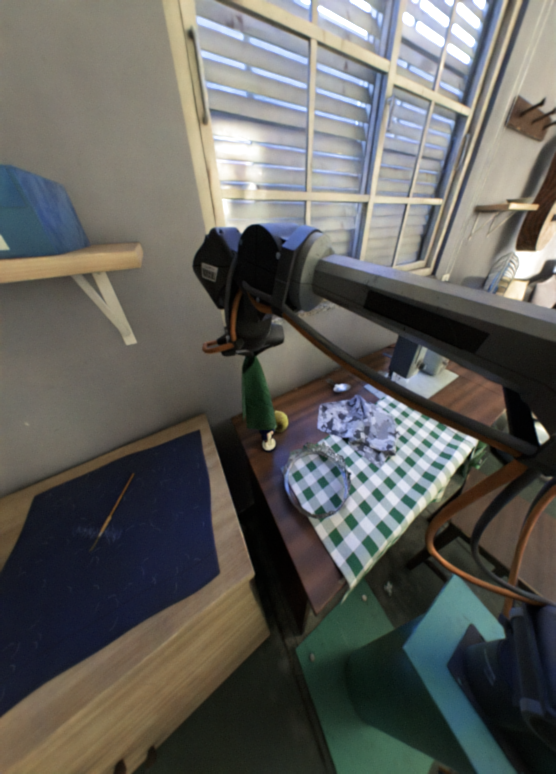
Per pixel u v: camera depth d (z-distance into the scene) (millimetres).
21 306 357
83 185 335
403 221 838
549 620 200
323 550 404
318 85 504
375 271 138
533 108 794
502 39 675
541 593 566
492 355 111
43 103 285
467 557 1002
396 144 721
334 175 637
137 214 384
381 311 136
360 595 901
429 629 315
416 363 661
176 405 602
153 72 322
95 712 288
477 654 270
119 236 384
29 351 388
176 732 672
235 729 674
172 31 327
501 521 703
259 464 551
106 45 291
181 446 550
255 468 542
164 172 378
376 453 565
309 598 353
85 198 342
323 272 149
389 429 610
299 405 723
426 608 874
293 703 709
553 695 180
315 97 520
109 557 369
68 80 287
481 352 113
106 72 300
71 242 281
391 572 967
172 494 453
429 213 965
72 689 264
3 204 209
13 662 280
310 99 469
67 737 277
